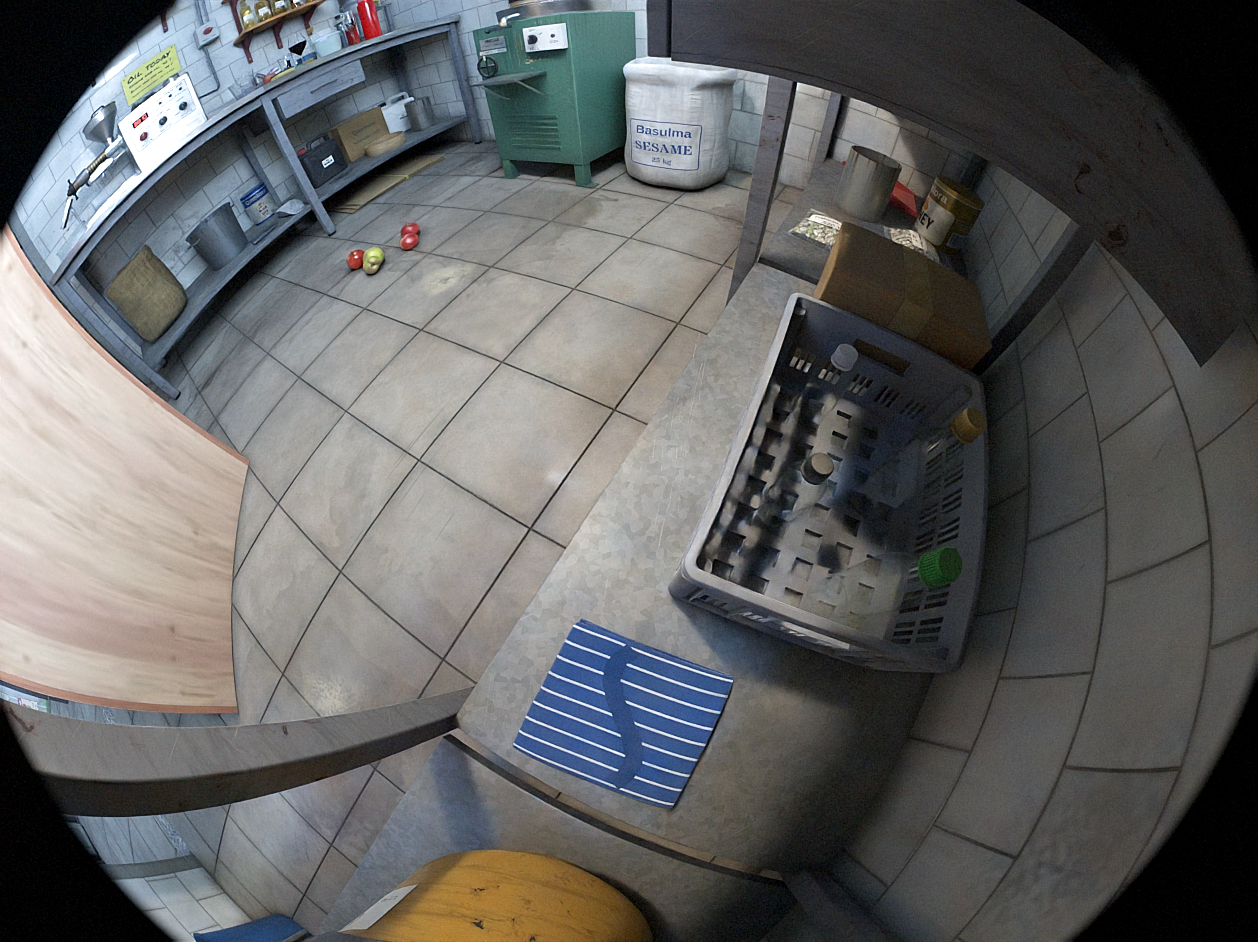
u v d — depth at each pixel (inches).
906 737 14.32
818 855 11.84
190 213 33.10
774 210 46.73
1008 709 9.96
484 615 25.65
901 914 5.65
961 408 16.98
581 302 38.05
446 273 41.89
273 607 25.36
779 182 51.49
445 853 12.39
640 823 13.61
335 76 29.46
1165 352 5.47
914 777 12.67
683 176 45.51
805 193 35.65
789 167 48.03
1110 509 8.74
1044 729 7.24
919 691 15.35
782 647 17.15
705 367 24.20
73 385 8.81
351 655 24.07
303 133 43.76
